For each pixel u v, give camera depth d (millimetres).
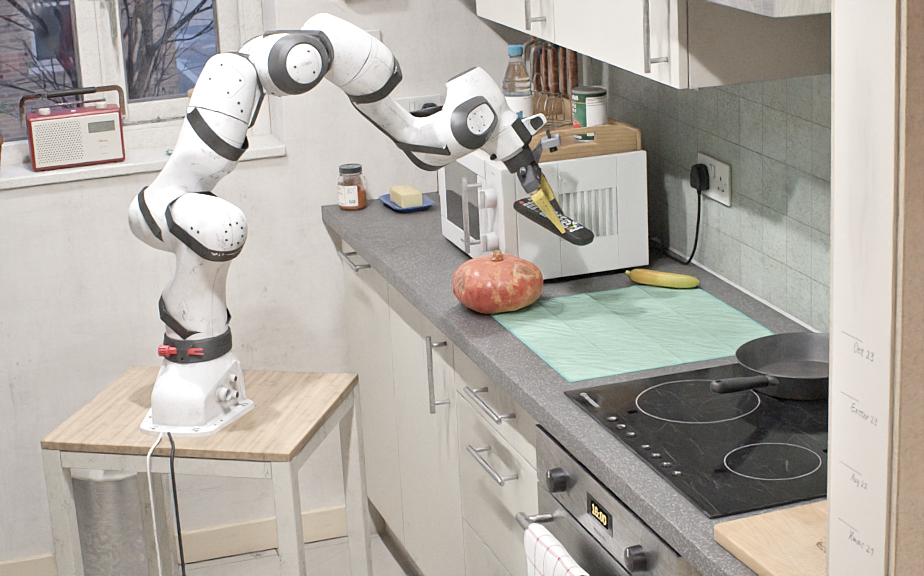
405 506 4260
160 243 3046
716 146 3673
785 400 3003
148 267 4423
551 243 3728
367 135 4518
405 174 4578
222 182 4428
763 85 3433
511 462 3397
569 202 3722
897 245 1770
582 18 3414
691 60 3025
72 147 4297
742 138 3552
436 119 3322
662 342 3347
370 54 3163
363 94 3201
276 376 3290
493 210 3734
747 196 3567
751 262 3590
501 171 3653
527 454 3296
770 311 3501
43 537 4513
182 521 4625
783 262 3454
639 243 3794
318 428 3072
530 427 3257
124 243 4387
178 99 4527
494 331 3463
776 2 2384
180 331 3057
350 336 4581
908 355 1793
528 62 4607
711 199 3732
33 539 4506
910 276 1770
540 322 3501
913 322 1785
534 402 3088
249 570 4595
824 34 3094
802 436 2842
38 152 4273
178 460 2970
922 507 1849
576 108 3802
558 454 3002
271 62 3036
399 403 4178
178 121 4514
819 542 2417
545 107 3947
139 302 4438
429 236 4179
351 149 4514
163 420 3032
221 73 3031
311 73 3044
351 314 4535
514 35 4575
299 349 4607
